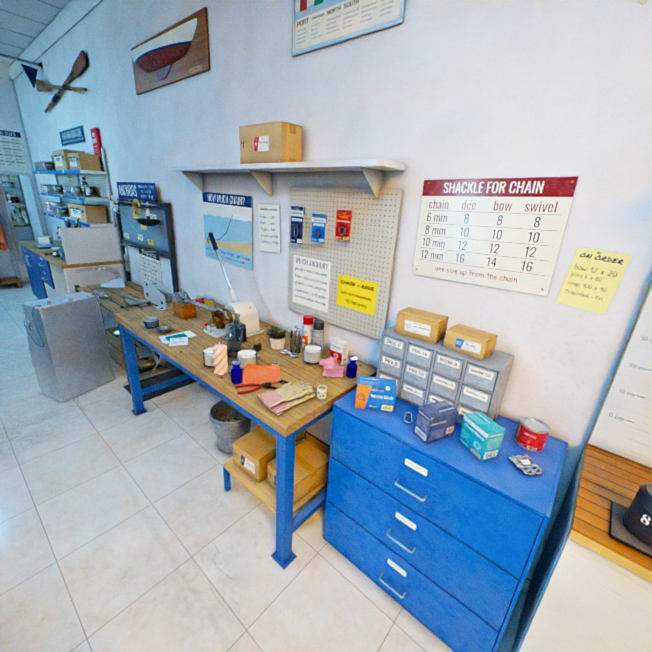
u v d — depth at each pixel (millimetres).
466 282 1450
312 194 1871
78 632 1362
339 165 1494
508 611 1160
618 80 1021
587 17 1033
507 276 1339
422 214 1508
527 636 1112
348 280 1844
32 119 5195
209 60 2204
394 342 1502
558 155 1154
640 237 1068
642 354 1103
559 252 1215
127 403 2836
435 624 1396
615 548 871
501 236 1321
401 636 1409
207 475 2158
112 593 1500
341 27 1554
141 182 3142
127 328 2317
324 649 1354
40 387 2892
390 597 1546
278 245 2176
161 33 2460
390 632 1420
